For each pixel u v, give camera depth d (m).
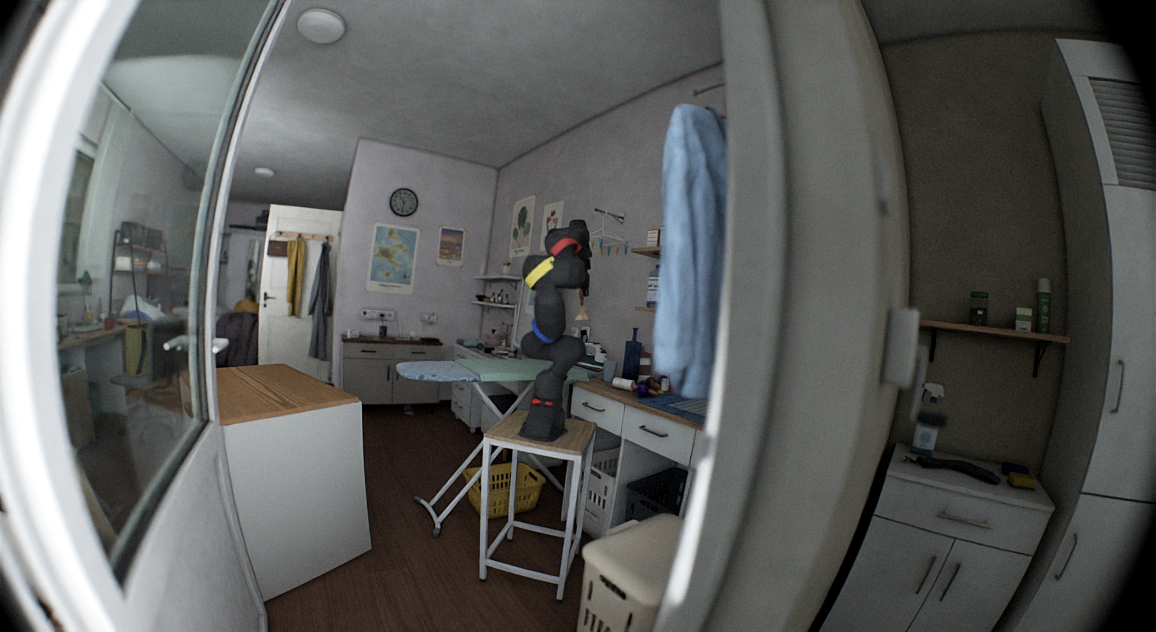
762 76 0.436
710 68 1.788
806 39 0.411
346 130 2.965
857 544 1.047
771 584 0.428
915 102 0.899
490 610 1.180
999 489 0.481
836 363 0.410
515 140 3.272
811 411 0.433
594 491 1.800
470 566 1.447
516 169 3.739
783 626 0.389
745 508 0.496
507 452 2.895
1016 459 0.566
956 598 0.461
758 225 0.460
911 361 0.427
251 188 4.659
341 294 3.261
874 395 0.451
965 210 0.797
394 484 2.080
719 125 0.807
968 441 0.756
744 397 0.467
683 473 1.798
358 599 1.068
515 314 3.203
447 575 1.354
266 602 0.859
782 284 0.474
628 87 2.188
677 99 2.009
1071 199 0.347
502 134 3.148
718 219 0.828
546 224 3.170
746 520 0.490
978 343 0.768
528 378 1.840
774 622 0.404
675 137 0.718
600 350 2.279
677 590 0.508
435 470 2.386
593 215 2.650
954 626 0.422
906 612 0.585
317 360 3.430
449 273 3.904
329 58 1.785
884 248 0.413
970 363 0.791
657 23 1.500
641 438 1.505
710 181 0.777
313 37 1.457
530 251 3.369
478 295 3.929
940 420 0.388
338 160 3.776
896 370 0.447
